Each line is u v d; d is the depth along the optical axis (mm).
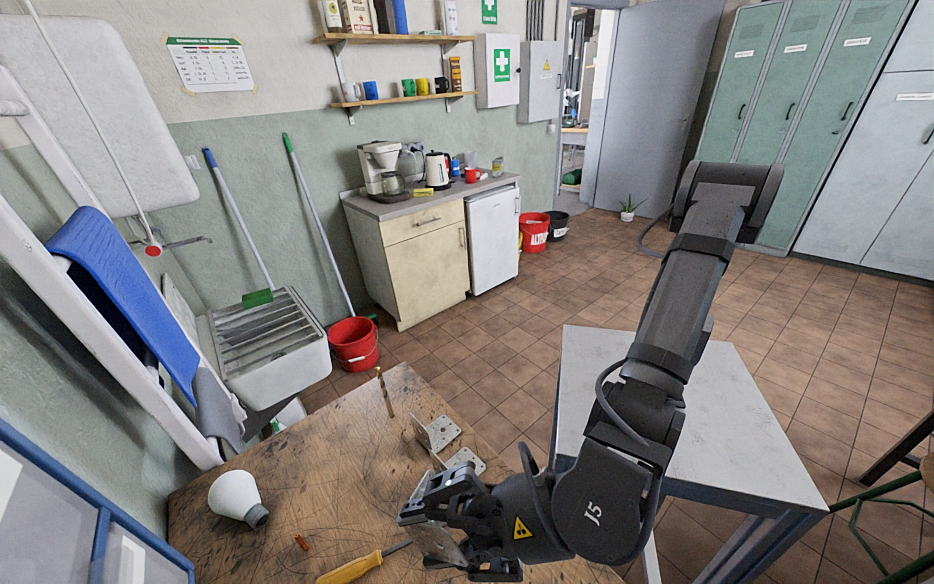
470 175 2223
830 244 2585
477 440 582
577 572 415
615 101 3570
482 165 2830
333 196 2147
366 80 2010
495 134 2790
